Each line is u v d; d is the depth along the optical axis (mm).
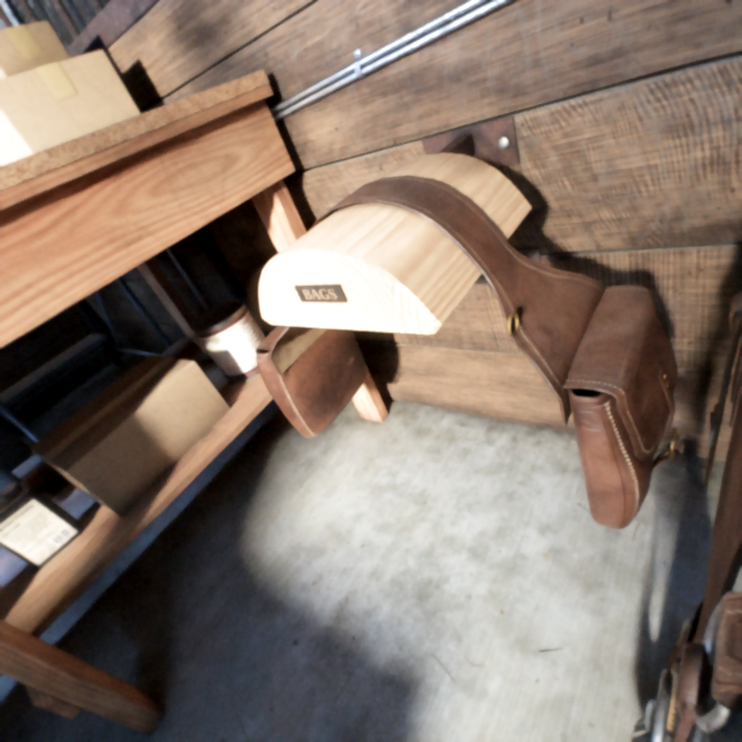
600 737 634
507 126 679
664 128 582
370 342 1275
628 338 480
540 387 1024
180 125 713
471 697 725
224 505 1307
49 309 620
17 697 1032
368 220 490
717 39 500
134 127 659
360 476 1206
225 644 954
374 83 754
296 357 824
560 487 968
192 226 770
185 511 1347
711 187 597
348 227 485
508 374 1053
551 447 1060
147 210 707
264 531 1171
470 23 621
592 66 580
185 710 873
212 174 787
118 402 1021
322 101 832
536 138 674
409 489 1112
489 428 1178
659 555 793
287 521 1170
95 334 2365
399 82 730
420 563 944
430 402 1312
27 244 591
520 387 1061
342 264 456
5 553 997
